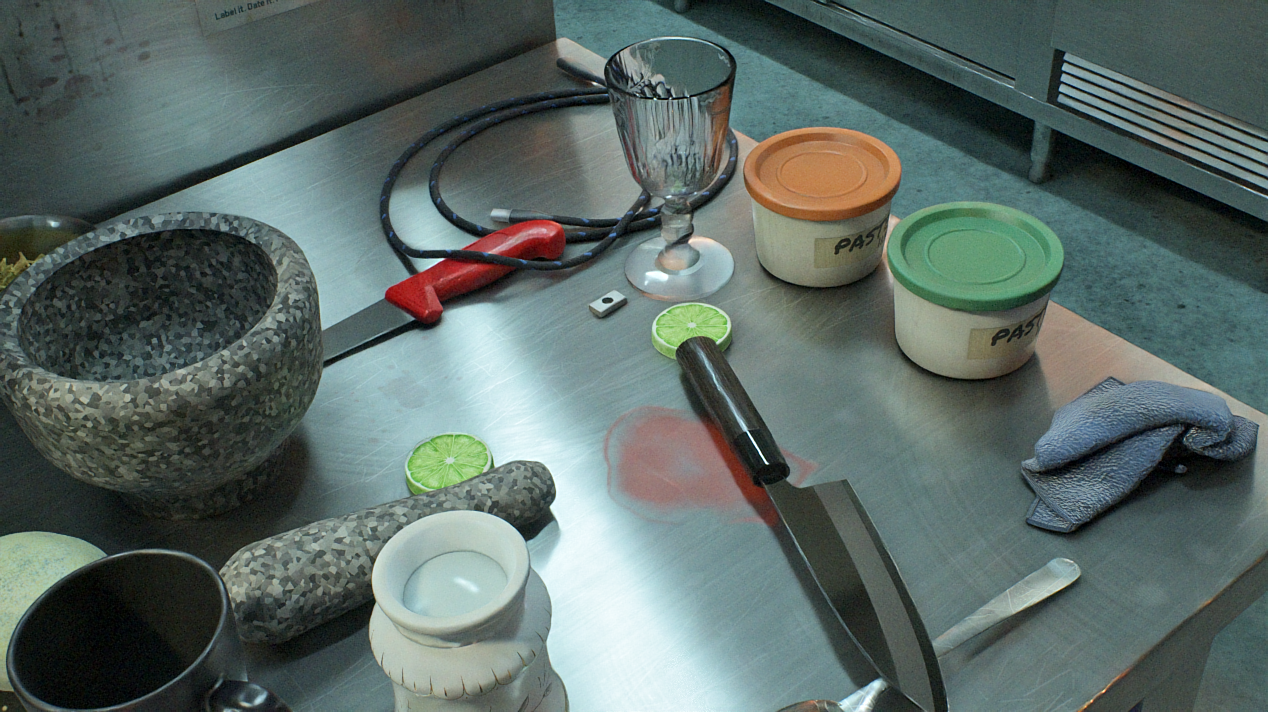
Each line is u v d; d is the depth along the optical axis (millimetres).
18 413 711
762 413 824
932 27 2539
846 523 732
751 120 2767
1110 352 850
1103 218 2438
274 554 690
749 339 879
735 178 1026
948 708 636
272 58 1064
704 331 875
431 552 627
